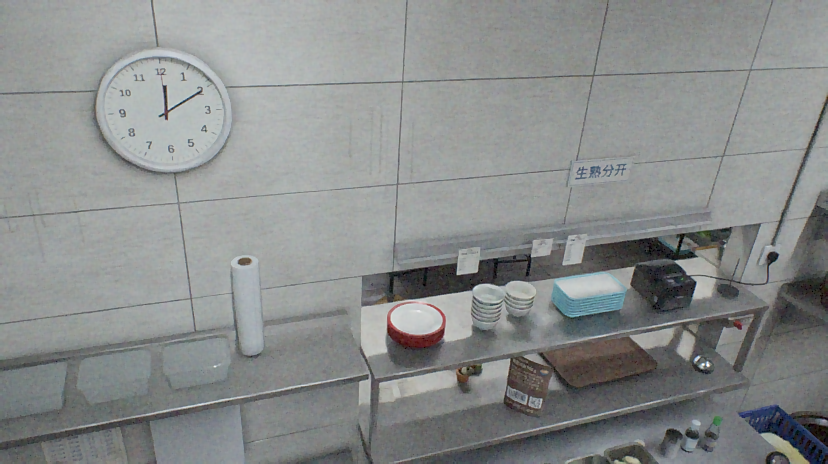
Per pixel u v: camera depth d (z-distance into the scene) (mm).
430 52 1677
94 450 1916
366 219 1855
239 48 1514
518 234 2036
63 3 1354
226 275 1789
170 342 1799
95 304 1700
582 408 2378
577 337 2192
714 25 1939
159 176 1595
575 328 2238
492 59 1746
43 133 1461
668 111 2039
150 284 1725
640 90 1963
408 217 1900
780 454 2407
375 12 1580
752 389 2998
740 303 2448
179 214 1660
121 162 1548
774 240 2514
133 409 1607
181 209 1654
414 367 2002
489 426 2268
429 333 2057
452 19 1654
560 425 2305
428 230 1947
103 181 1555
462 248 1986
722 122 2138
